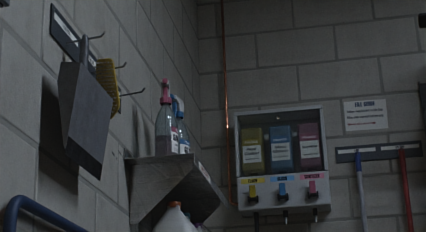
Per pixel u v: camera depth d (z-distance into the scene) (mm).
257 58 3777
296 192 3362
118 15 2368
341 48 3711
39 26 1693
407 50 3646
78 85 1667
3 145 1450
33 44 1648
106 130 1863
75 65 1674
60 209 1719
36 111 1629
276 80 3718
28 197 1545
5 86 1482
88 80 1725
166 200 2805
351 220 3428
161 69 2918
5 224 1386
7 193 1447
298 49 3751
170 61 3113
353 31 3729
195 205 2797
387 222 3395
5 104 1474
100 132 1821
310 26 3782
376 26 3716
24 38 1600
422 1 3714
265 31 3818
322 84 3667
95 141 1790
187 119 3372
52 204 1673
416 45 3646
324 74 3682
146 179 2312
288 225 3472
